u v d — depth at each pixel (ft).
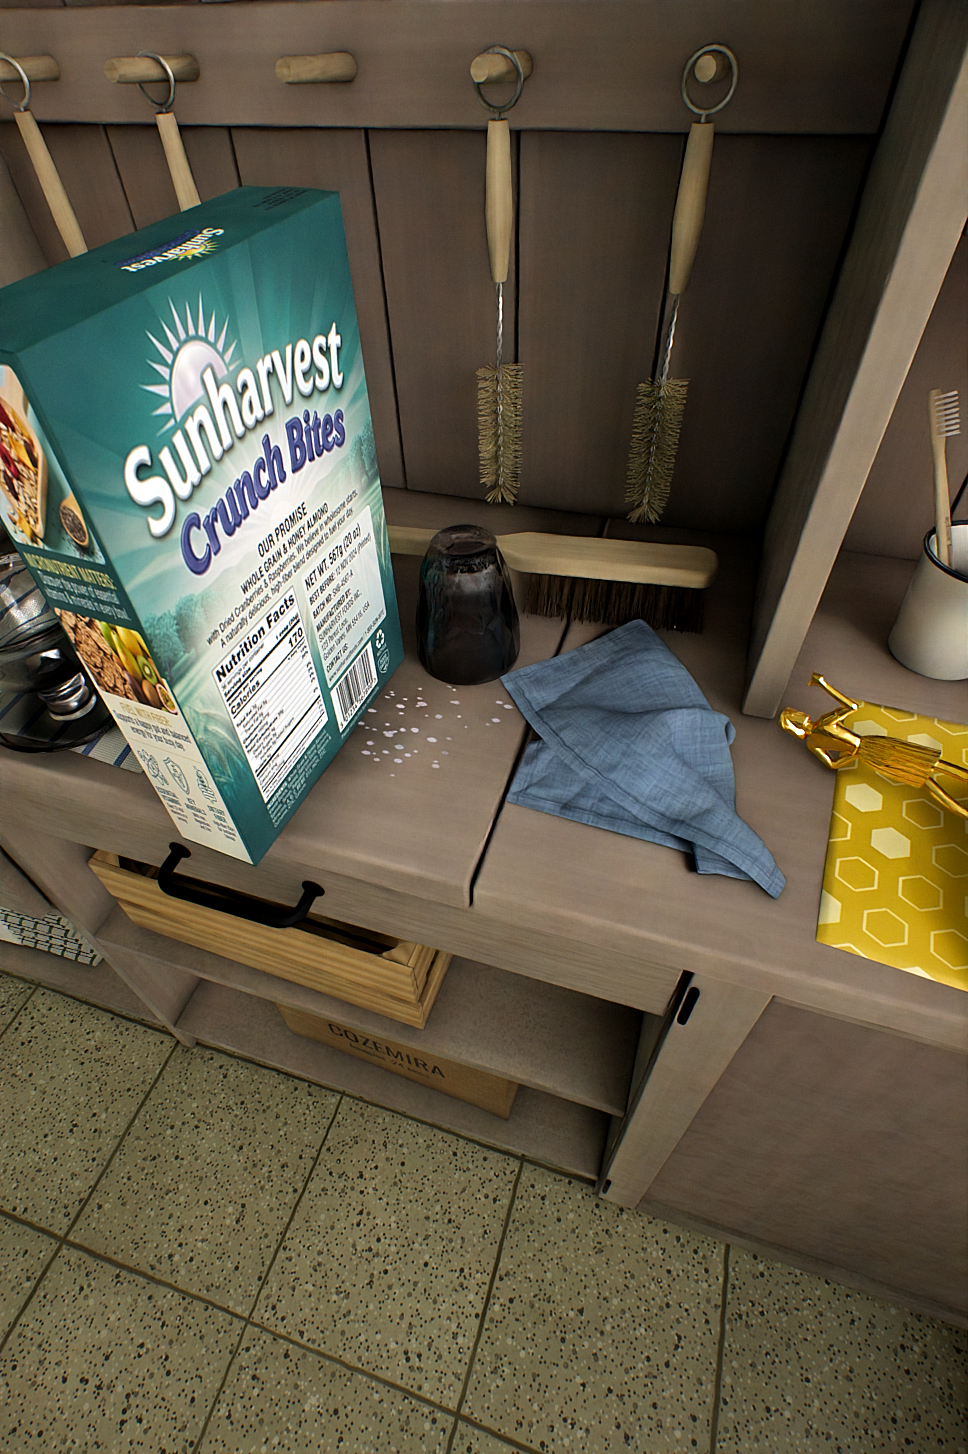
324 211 1.128
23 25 1.753
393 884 1.518
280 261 1.069
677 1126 2.300
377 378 2.175
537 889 1.418
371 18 1.540
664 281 1.768
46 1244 3.491
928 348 1.696
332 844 1.506
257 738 1.349
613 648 1.818
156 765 1.319
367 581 1.576
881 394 1.146
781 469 1.992
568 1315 3.241
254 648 1.265
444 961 2.838
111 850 2.136
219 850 1.487
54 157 2.010
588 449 2.126
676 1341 3.169
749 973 1.325
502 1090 3.145
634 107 1.510
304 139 1.791
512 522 2.275
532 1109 3.503
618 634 1.848
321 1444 2.996
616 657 1.789
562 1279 3.327
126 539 0.946
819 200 1.569
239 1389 3.119
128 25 1.686
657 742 1.509
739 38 1.391
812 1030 1.640
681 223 1.462
